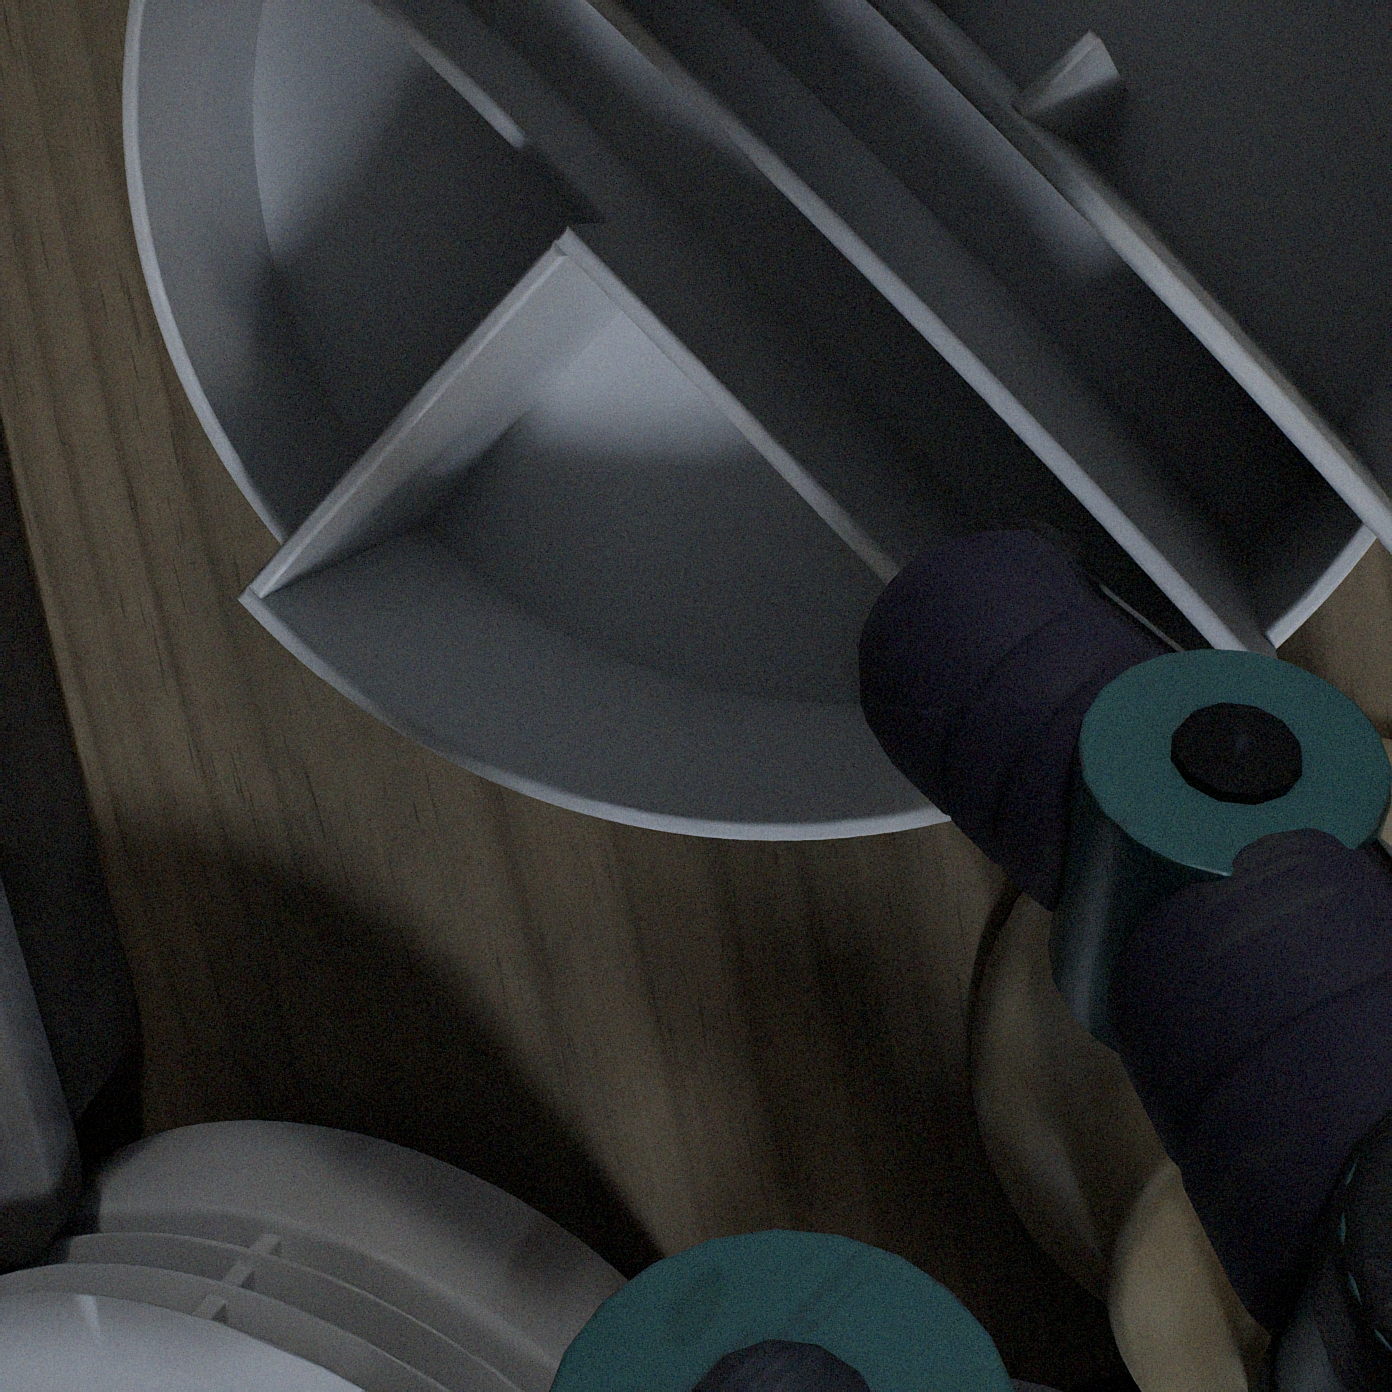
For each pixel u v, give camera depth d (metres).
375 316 0.219
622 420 0.214
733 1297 0.058
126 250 0.228
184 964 0.253
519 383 0.200
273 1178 0.230
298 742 0.239
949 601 0.097
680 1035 0.235
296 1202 0.224
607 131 0.206
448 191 0.213
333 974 0.247
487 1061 0.244
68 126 0.226
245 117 0.215
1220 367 0.195
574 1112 0.242
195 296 0.202
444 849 0.237
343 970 0.246
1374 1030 0.074
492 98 0.181
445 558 0.222
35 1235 0.216
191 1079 0.258
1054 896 0.094
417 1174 0.235
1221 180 0.190
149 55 0.192
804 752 0.198
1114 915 0.087
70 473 0.238
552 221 0.210
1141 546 0.147
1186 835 0.083
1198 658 0.091
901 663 0.098
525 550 0.222
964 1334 0.056
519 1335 0.216
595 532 0.219
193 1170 0.233
